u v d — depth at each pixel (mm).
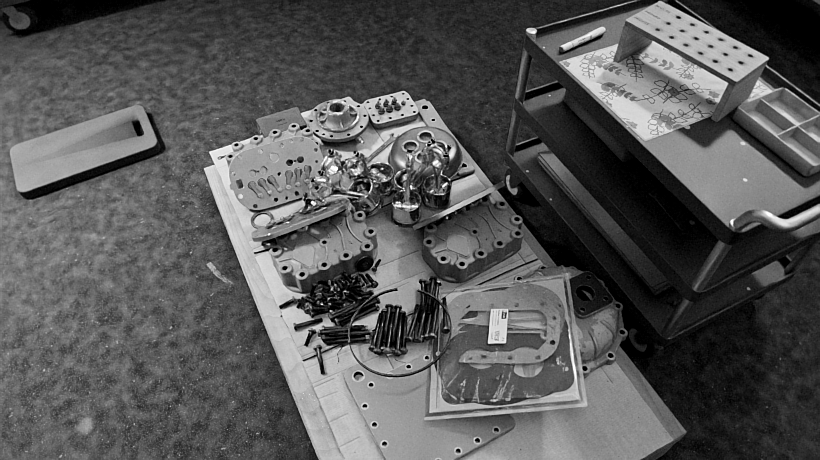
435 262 1464
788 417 1419
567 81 1351
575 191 1631
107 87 2173
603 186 1418
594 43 1453
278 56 2292
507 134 2030
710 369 1498
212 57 2287
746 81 1238
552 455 1214
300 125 1767
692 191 1122
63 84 2185
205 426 1397
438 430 1231
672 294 1457
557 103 1605
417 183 1648
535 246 1554
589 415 1267
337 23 2434
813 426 1404
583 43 1453
